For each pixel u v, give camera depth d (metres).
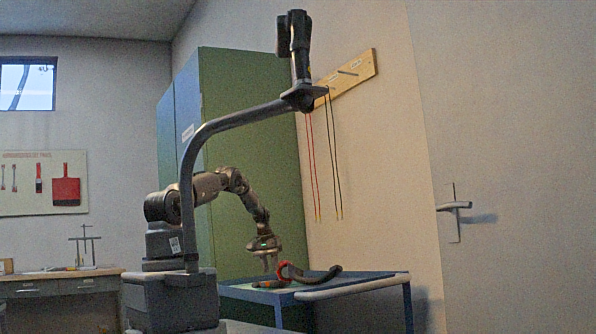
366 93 1.719
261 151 2.073
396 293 1.588
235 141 2.016
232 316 1.882
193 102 2.045
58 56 3.731
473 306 1.105
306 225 2.123
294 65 0.741
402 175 1.557
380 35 1.635
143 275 0.917
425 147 1.459
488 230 1.065
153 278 0.914
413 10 1.276
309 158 1.962
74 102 3.760
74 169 3.668
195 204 1.142
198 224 2.008
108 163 3.845
